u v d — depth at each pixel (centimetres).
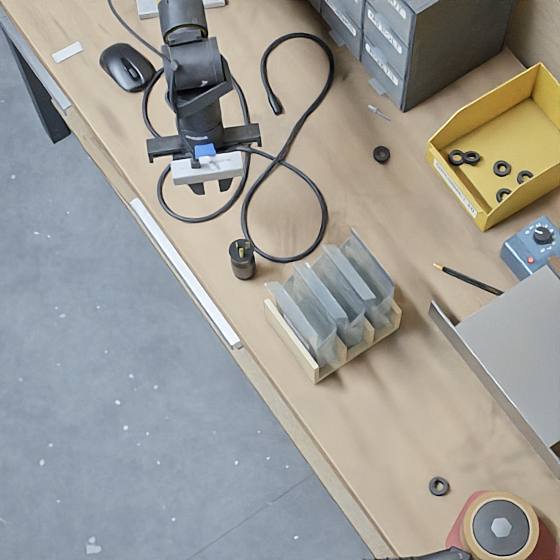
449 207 184.8
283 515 258.1
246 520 257.9
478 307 178.7
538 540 165.6
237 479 261.2
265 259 182.3
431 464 170.1
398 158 188.1
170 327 274.5
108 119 191.9
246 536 256.6
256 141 161.2
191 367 270.9
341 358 172.6
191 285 193.5
